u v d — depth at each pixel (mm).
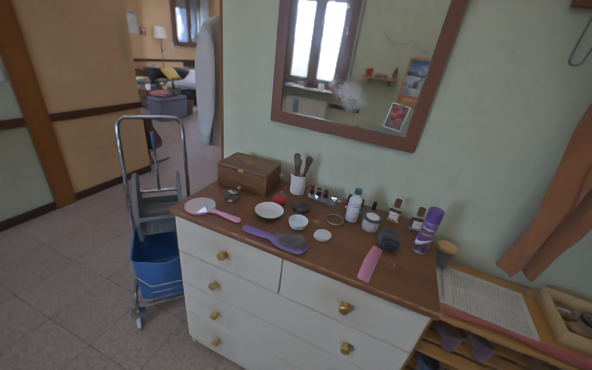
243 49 1079
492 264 1033
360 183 1114
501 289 966
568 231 830
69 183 2211
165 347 1331
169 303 1549
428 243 858
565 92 754
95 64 2151
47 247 1813
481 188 940
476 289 951
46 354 1240
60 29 1880
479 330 807
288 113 1092
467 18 772
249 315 1036
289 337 991
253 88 1132
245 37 1056
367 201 1135
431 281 773
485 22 761
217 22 1347
